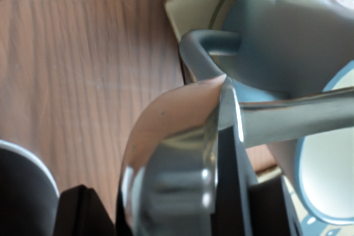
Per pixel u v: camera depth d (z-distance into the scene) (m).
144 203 0.143
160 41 0.364
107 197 0.385
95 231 0.154
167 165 0.144
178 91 0.161
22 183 0.322
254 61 0.331
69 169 0.368
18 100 0.341
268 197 0.143
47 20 0.333
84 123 0.362
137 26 0.355
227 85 0.175
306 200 0.301
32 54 0.336
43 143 0.356
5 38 0.327
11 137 0.347
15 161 0.335
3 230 0.287
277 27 0.328
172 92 0.162
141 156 0.148
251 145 0.192
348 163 0.346
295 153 0.290
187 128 0.147
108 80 0.359
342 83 0.373
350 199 0.329
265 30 0.333
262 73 0.322
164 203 0.141
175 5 0.354
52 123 0.354
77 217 0.152
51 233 0.303
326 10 0.325
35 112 0.347
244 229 0.128
